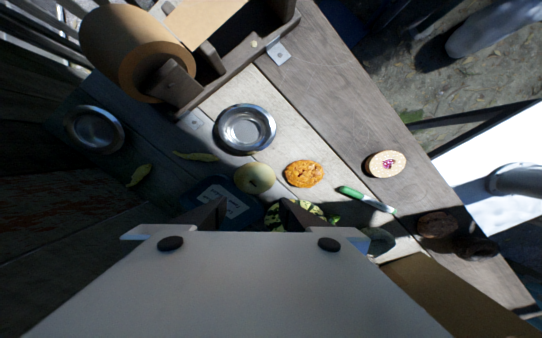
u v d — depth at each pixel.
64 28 0.492
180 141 0.314
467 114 0.473
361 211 0.357
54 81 0.454
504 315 0.245
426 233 0.353
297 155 0.317
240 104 0.267
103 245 0.245
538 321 1.050
